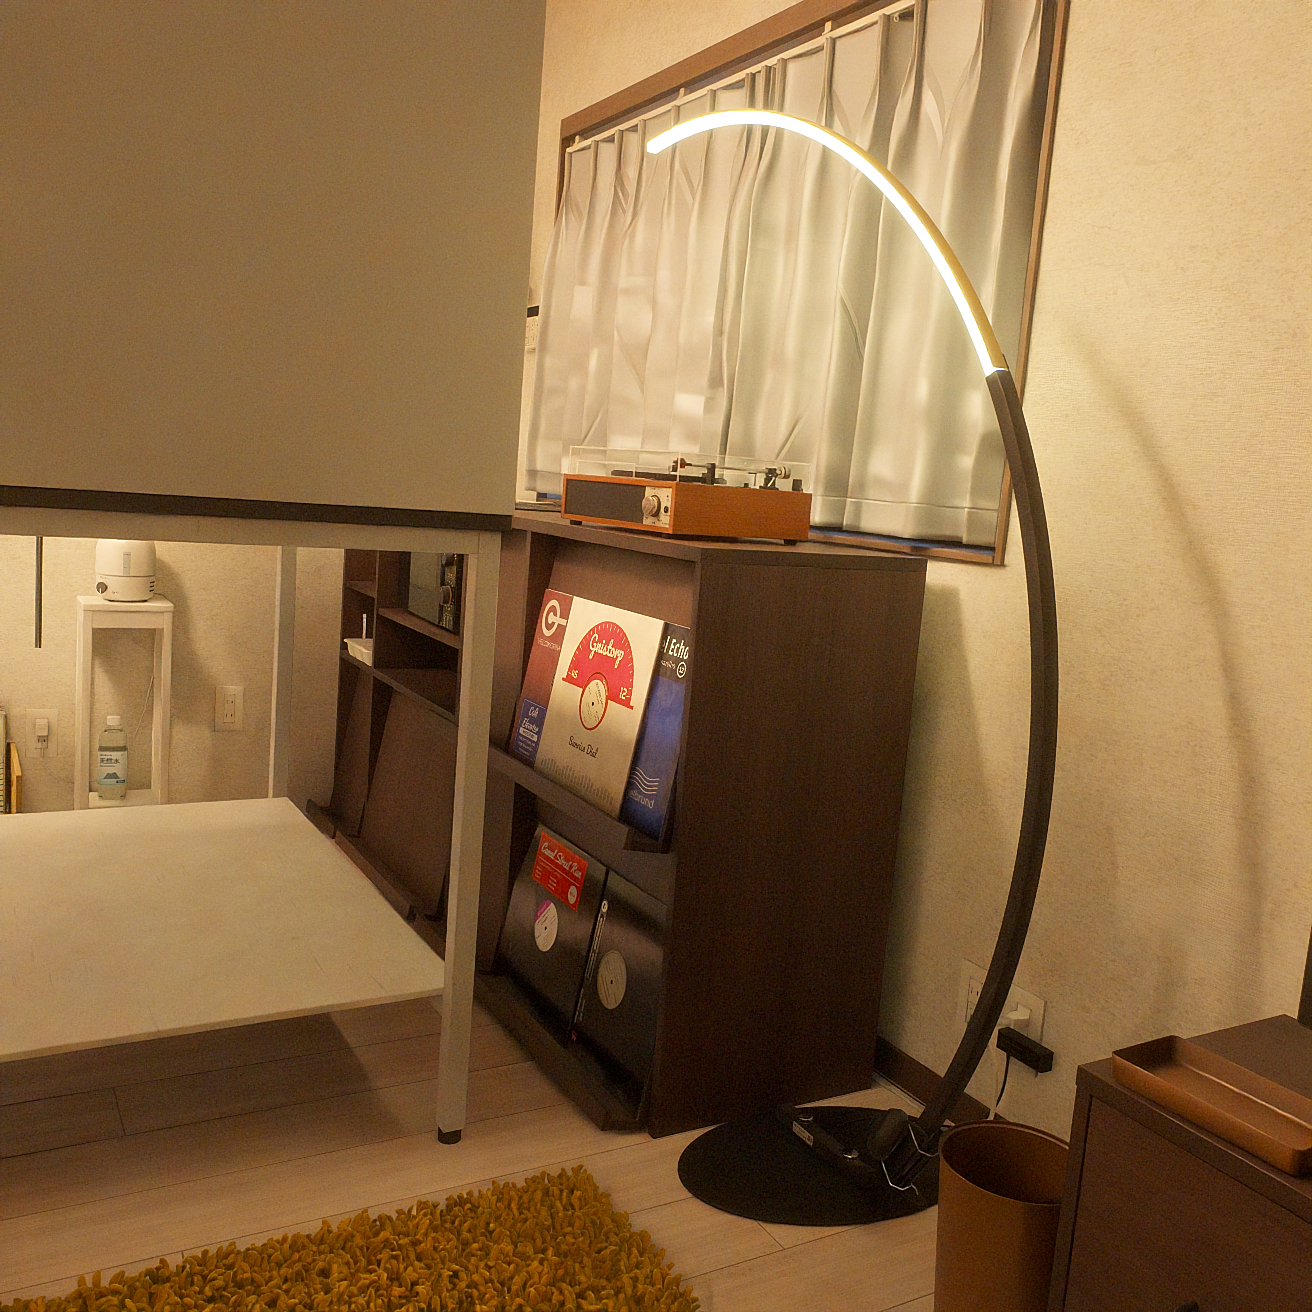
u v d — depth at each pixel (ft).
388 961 6.053
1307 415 4.778
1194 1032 5.205
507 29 5.096
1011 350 6.104
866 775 6.354
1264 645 4.932
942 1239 4.667
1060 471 5.838
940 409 6.448
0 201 4.280
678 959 5.932
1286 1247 3.486
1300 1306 3.449
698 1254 5.157
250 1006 5.446
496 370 5.301
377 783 10.022
